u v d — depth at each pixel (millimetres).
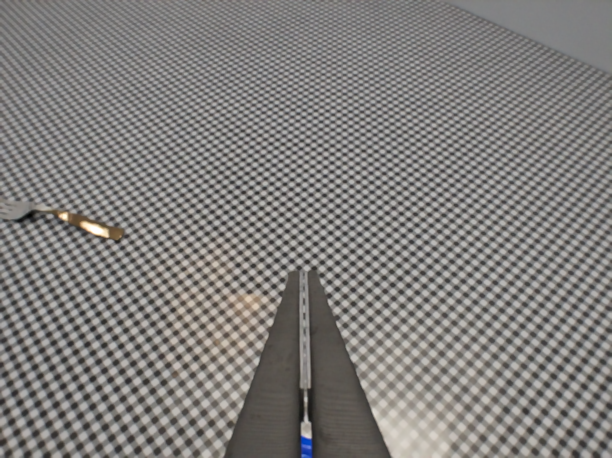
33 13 815
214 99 659
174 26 784
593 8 661
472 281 469
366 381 407
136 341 431
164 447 374
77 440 378
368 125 621
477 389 402
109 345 429
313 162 578
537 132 610
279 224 517
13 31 778
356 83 680
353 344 428
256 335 434
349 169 570
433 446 374
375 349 425
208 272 478
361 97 659
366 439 115
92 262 487
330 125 622
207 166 575
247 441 115
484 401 395
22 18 804
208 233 510
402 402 395
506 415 388
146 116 636
